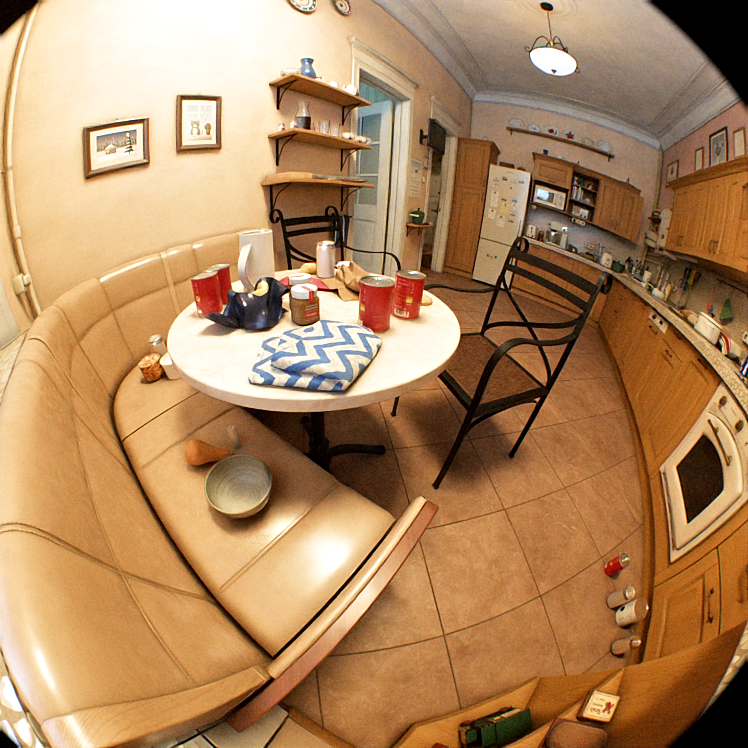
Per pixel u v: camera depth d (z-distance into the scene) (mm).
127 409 763
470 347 1168
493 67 1532
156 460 624
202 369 470
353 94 1157
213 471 544
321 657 259
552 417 1436
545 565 748
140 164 714
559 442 1268
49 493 162
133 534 309
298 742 238
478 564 805
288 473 628
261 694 200
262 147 1129
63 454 246
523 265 3197
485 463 1188
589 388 1697
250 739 156
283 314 665
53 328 475
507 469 1151
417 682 483
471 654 536
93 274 800
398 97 1674
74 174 511
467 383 951
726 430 322
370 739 323
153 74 467
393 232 2664
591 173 1960
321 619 317
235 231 1298
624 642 315
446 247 3836
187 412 768
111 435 601
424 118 2006
